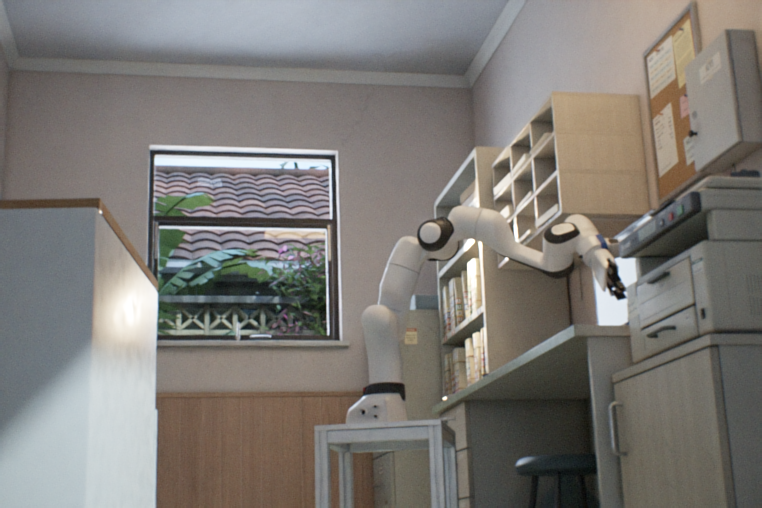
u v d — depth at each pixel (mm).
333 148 6100
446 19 5624
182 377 5639
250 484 5547
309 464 5621
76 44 5770
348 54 5985
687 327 2482
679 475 2440
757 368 2317
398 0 5414
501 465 3992
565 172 3882
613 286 3359
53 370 1755
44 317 1777
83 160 5851
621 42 4185
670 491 2483
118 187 5844
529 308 4632
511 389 3802
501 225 3595
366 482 5644
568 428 4069
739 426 2276
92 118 5919
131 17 5500
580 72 4609
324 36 5767
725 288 2403
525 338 4594
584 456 3331
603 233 4111
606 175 3905
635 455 2675
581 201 3863
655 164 3831
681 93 3647
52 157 5828
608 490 2779
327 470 3384
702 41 3534
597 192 3882
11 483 1709
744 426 2278
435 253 3632
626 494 2724
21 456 1720
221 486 5522
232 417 5619
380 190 6081
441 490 3307
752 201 2470
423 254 3667
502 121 5714
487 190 4740
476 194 4861
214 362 5686
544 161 4166
